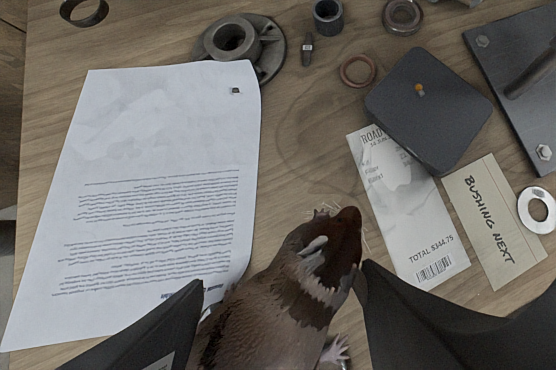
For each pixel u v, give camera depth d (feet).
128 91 1.416
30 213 1.199
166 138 1.350
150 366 0.253
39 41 1.471
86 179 1.261
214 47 1.373
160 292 1.139
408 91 1.428
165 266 1.171
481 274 1.265
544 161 1.438
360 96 1.516
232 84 1.422
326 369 1.101
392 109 1.385
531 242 1.327
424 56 1.510
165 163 1.310
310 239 0.397
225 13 1.626
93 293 1.121
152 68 1.467
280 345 0.336
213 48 1.371
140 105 1.395
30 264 1.136
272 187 1.317
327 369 1.102
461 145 1.351
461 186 1.391
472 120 1.403
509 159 1.464
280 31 1.573
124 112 1.378
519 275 1.276
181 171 1.304
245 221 1.254
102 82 1.421
